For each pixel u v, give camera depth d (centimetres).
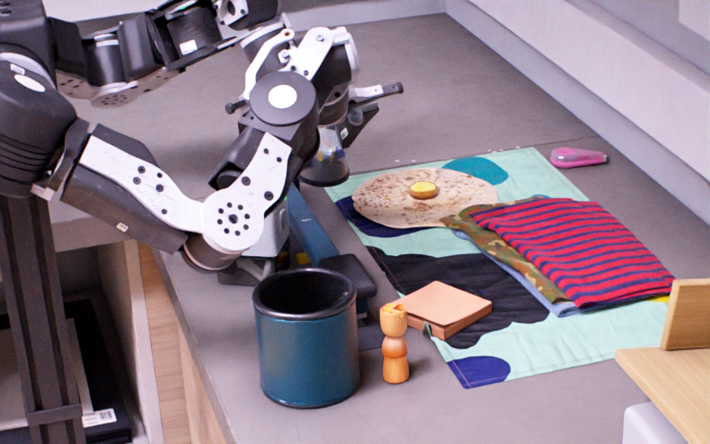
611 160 181.6
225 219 128.2
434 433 128.4
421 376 137.2
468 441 127.0
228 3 160.7
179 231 127.5
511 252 156.7
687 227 163.3
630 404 130.9
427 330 143.3
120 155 126.5
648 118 166.8
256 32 159.2
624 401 131.4
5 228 144.9
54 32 157.9
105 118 204.1
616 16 177.9
